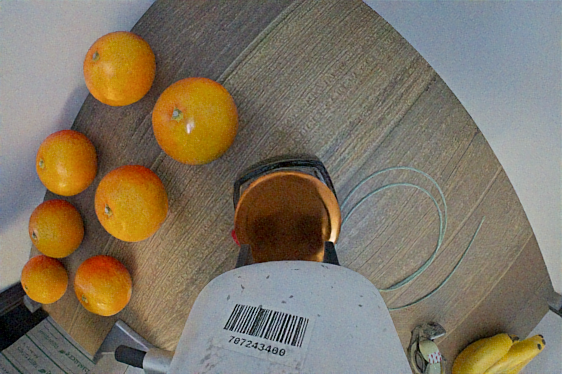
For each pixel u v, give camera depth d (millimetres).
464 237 228
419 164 216
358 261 232
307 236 121
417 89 205
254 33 201
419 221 225
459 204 222
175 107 143
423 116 209
